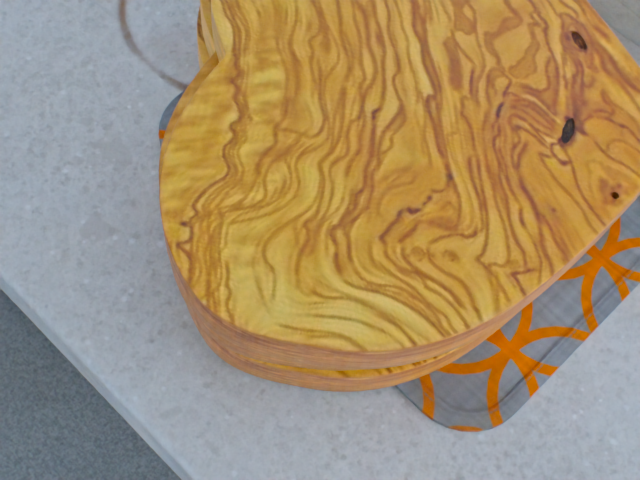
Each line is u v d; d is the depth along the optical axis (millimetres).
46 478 646
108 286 400
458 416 382
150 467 657
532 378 392
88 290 398
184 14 465
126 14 462
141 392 381
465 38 365
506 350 396
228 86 348
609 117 354
